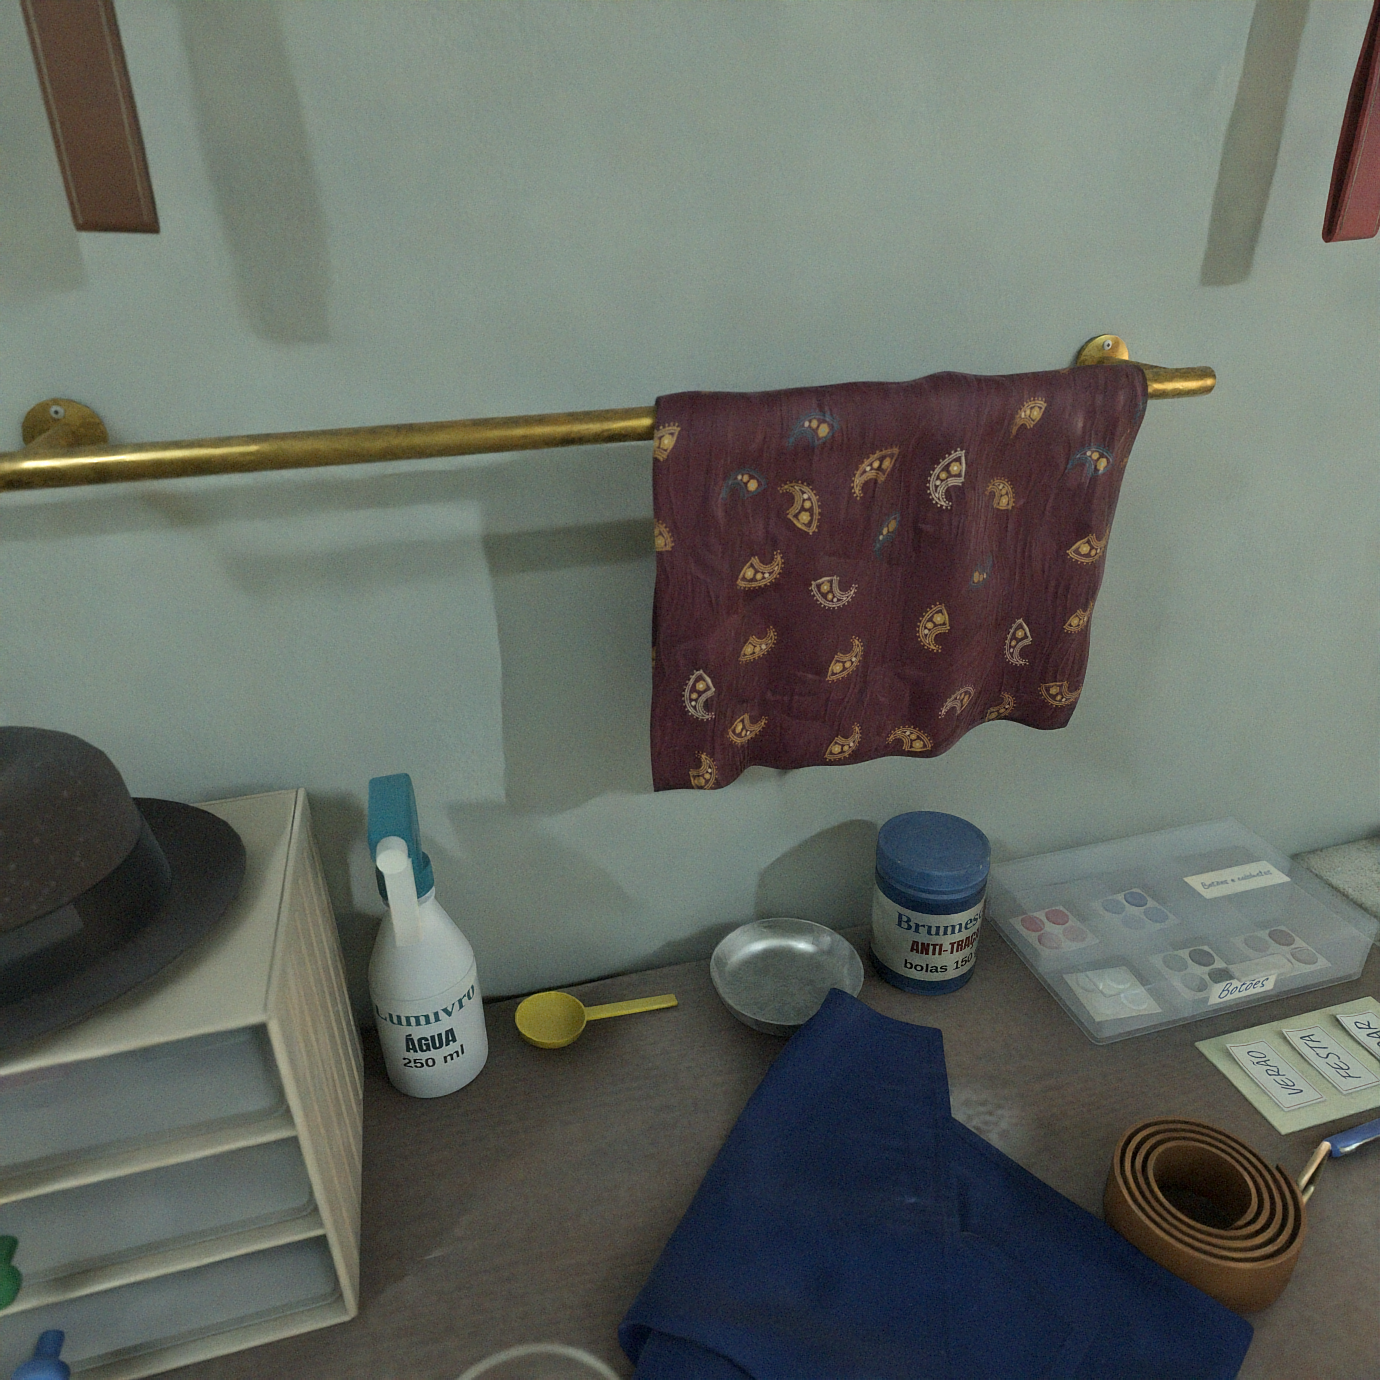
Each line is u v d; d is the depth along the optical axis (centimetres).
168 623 52.0
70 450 40.5
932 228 54.2
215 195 44.6
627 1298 48.0
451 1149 55.8
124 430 47.6
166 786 55.7
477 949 66.4
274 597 52.9
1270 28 54.7
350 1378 44.9
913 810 71.8
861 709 55.7
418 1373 45.1
